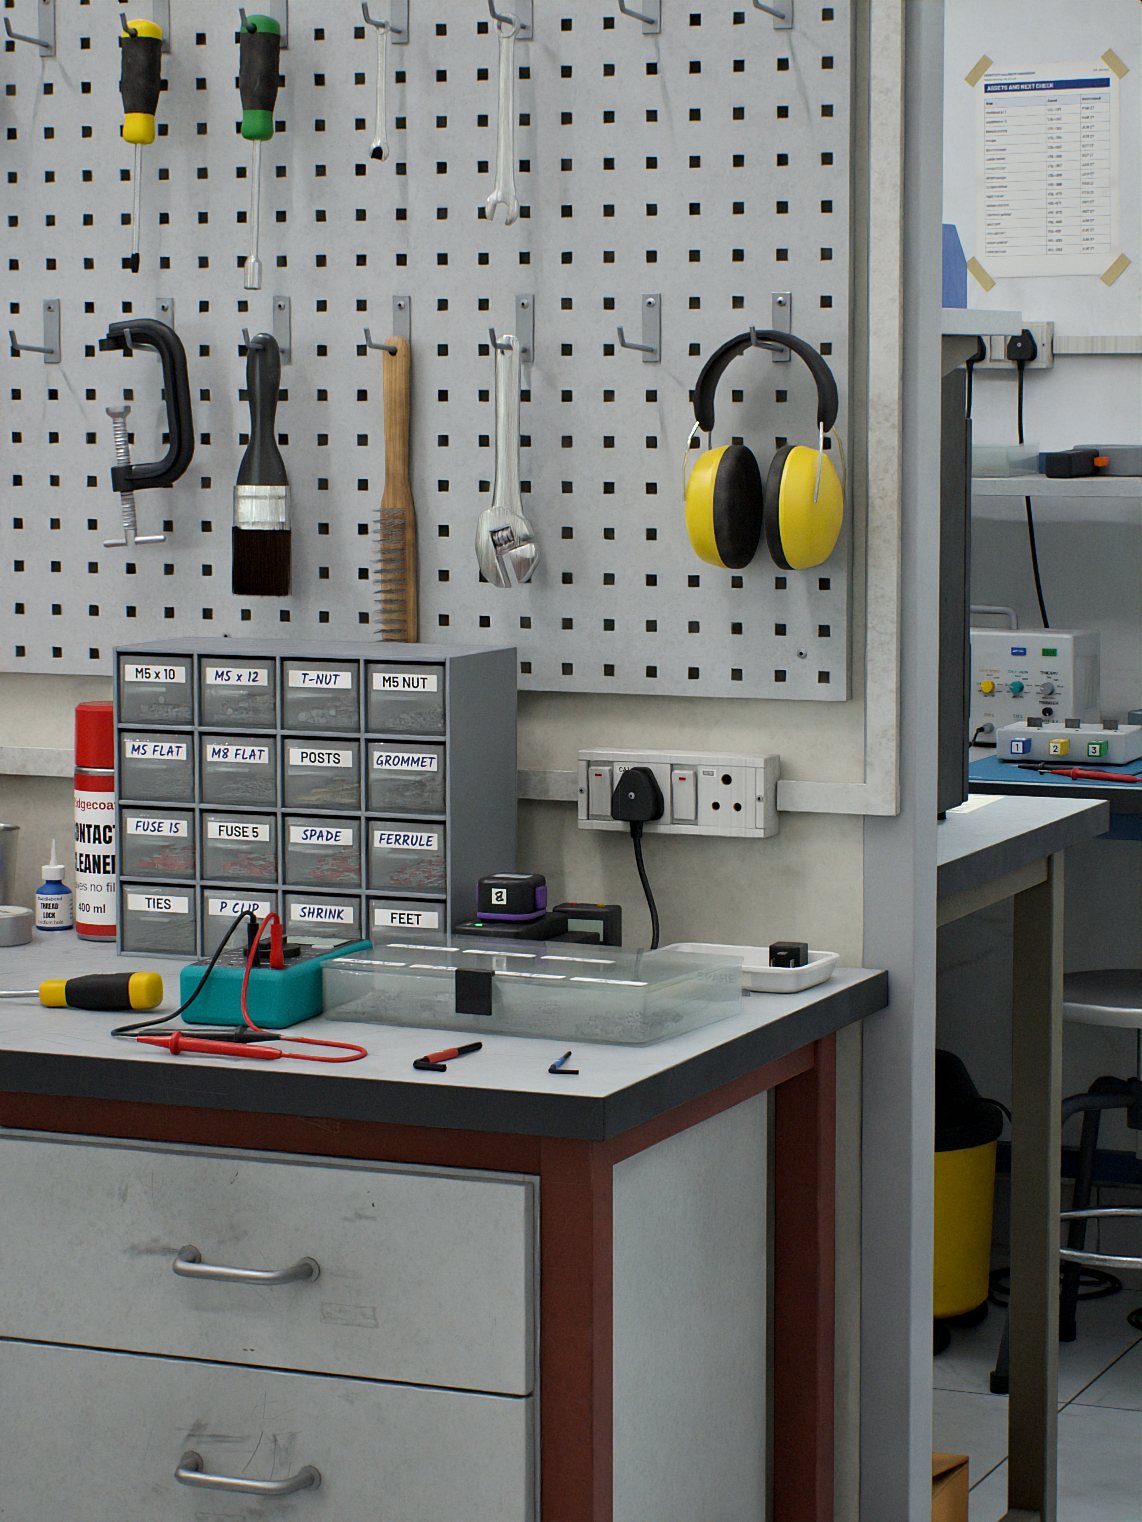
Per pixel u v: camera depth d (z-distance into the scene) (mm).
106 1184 2808
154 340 3309
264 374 3267
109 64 3346
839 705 3156
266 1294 2764
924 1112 3189
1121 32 5366
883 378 3096
